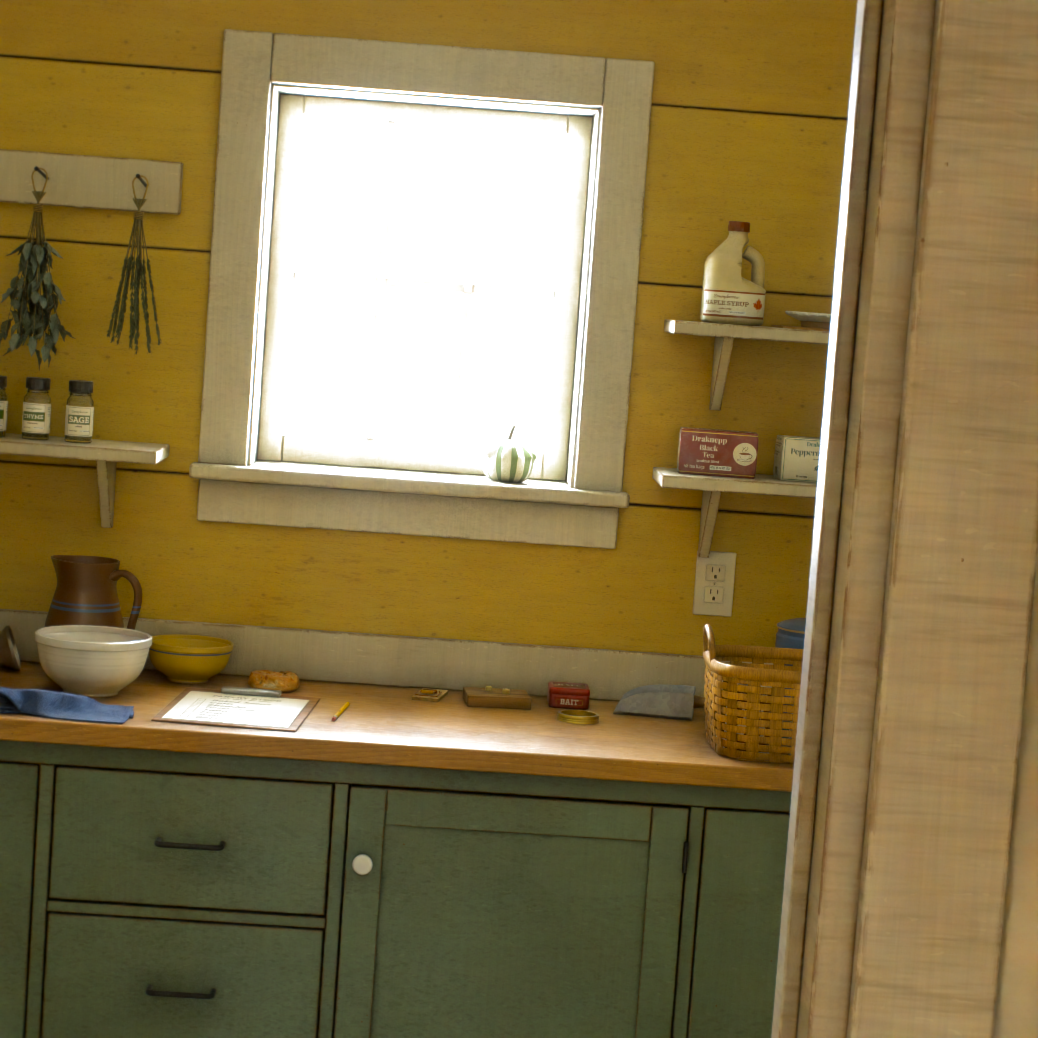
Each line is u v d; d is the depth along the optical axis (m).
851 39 4.330
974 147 1.499
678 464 4.257
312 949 3.917
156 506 4.374
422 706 4.212
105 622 4.222
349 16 4.303
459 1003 3.932
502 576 4.403
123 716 3.893
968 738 1.533
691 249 4.358
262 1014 3.925
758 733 3.912
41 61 4.296
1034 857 1.562
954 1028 1.550
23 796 3.882
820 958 1.562
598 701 4.397
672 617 4.419
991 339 1.510
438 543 4.394
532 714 4.211
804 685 1.600
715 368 4.325
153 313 4.342
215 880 3.903
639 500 4.397
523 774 3.900
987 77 1.495
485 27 4.311
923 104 1.513
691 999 3.943
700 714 4.336
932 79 1.498
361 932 3.911
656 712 4.263
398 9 4.304
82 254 4.330
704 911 3.929
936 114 1.496
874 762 1.536
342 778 3.893
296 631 4.381
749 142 4.342
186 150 4.317
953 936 1.545
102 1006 3.917
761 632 4.426
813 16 4.325
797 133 4.343
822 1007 1.565
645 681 4.407
